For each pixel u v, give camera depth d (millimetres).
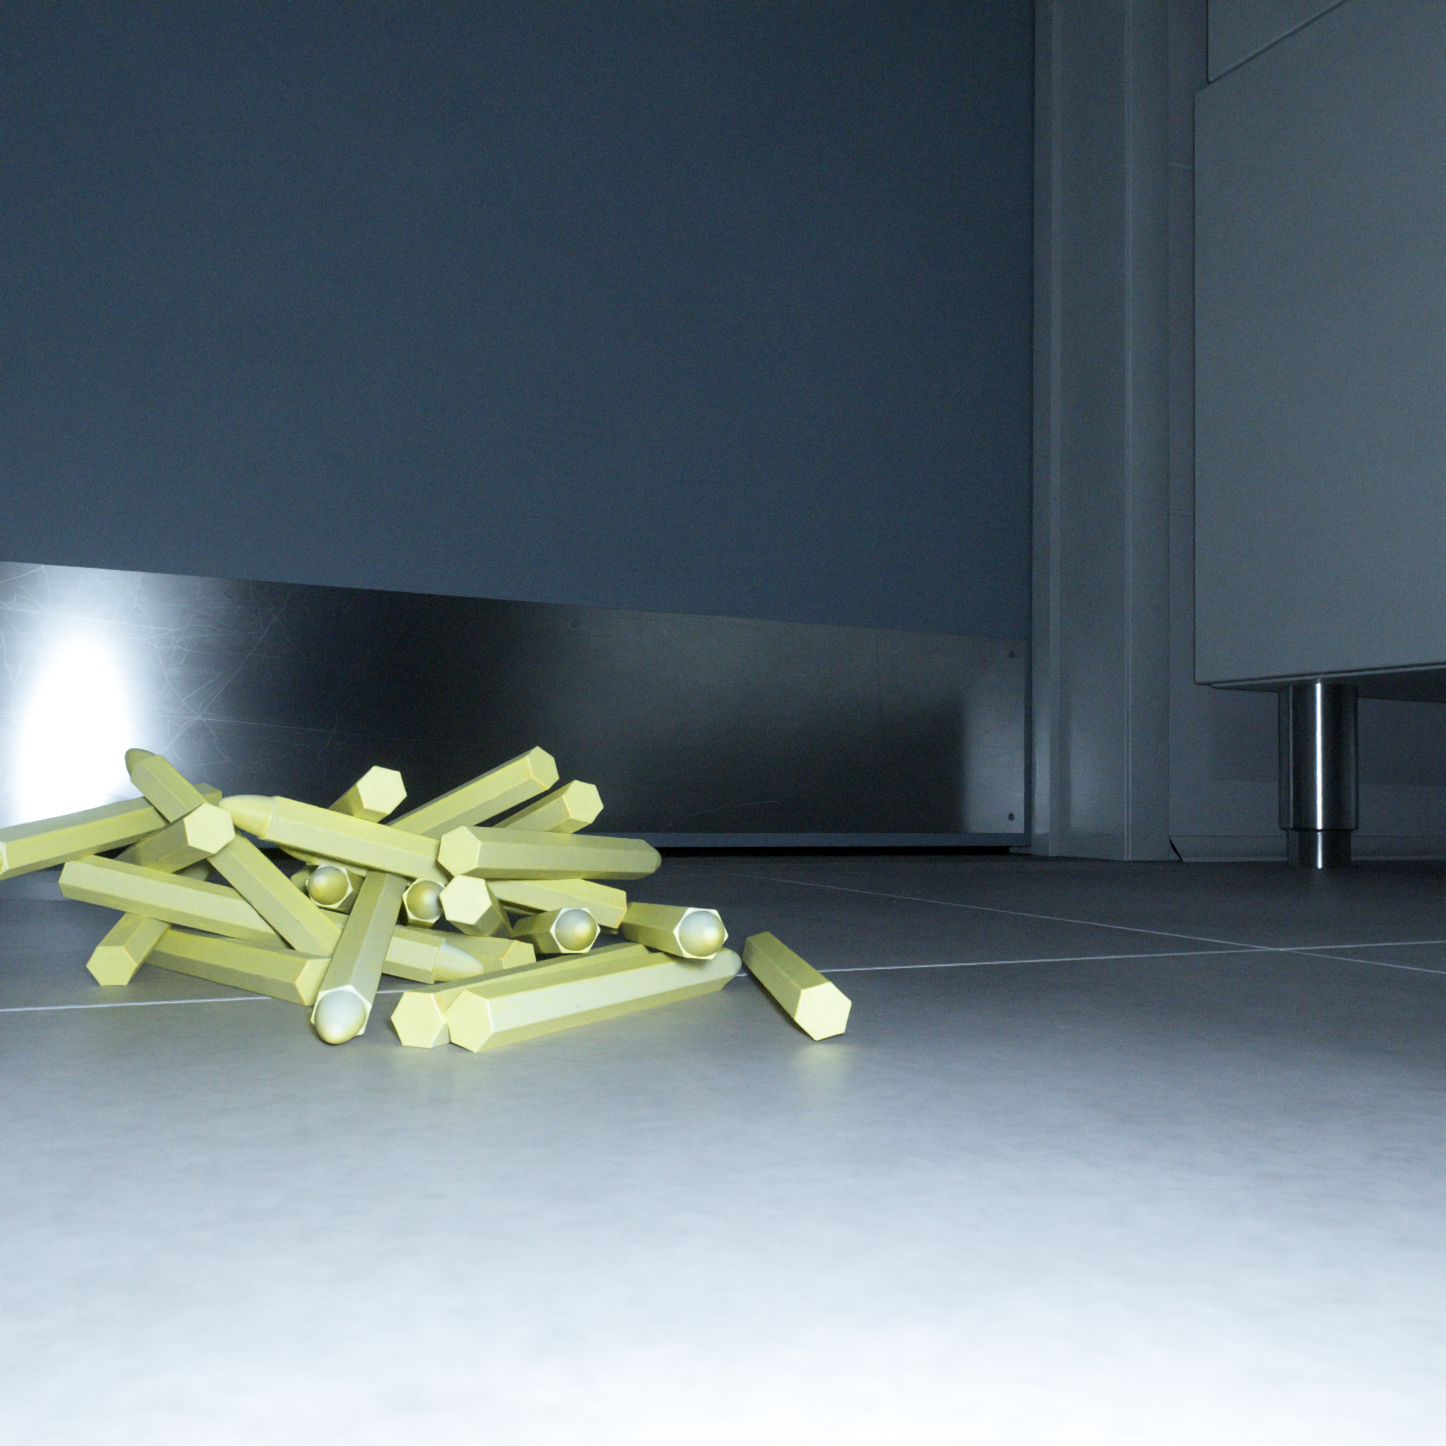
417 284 1046
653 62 1140
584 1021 314
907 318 1239
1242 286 1135
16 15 934
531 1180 190
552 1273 153
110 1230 166
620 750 1101
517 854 356
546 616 1079
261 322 996
